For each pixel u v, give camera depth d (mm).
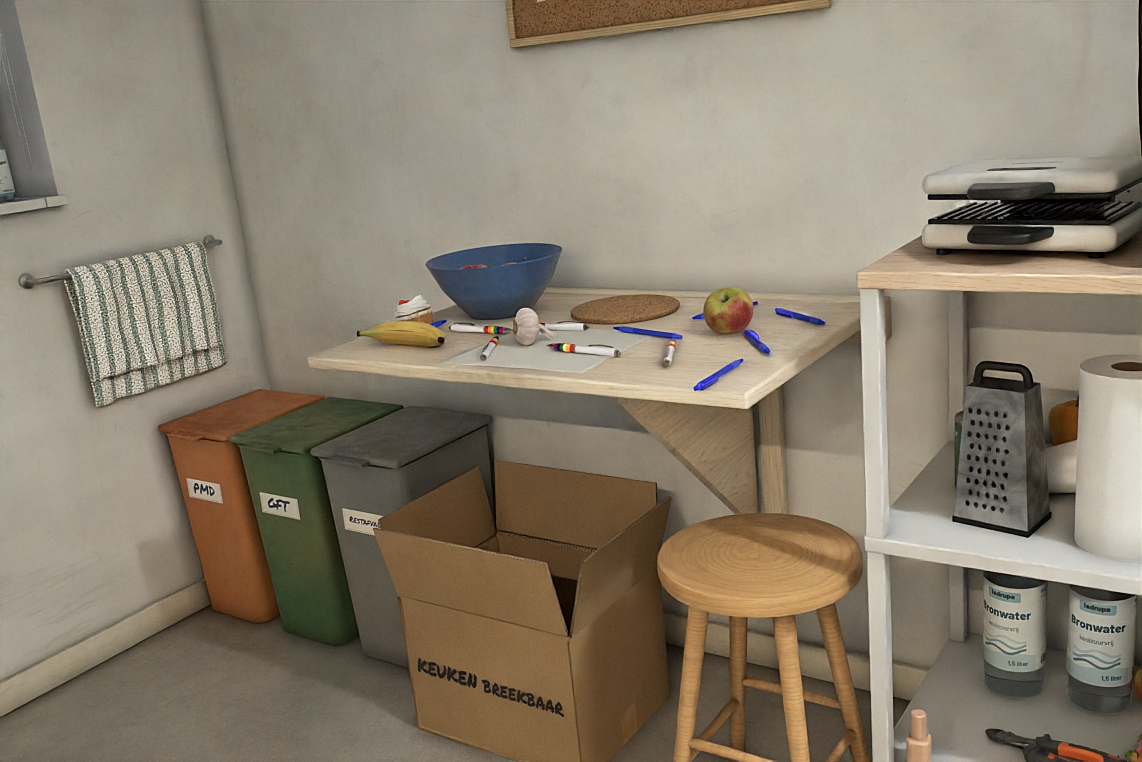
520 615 1784
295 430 2327
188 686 2267
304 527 2292
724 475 1880
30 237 2214
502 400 2326
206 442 2397
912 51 1655
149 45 2407
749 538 1636
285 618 2437
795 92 1775
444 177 2243
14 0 2153
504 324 1872
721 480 1872
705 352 1554
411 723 2050
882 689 1493
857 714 1683
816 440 1932
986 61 1600
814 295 1843
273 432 2329
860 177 1754
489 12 2067
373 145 2329
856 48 1701
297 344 2652
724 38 1818
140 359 2375
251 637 2451
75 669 2350
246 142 2552
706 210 1926
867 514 1432
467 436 2235
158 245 2462
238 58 2487
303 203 2501
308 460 2231
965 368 1713
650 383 1429
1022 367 1370
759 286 1910
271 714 2130
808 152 1792
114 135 2352
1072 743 1510
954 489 1562
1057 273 1220
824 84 1745
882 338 1364
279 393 2645
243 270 2663
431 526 2038
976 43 1601
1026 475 1375
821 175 1790
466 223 2244
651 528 1884
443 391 2417
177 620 2559
